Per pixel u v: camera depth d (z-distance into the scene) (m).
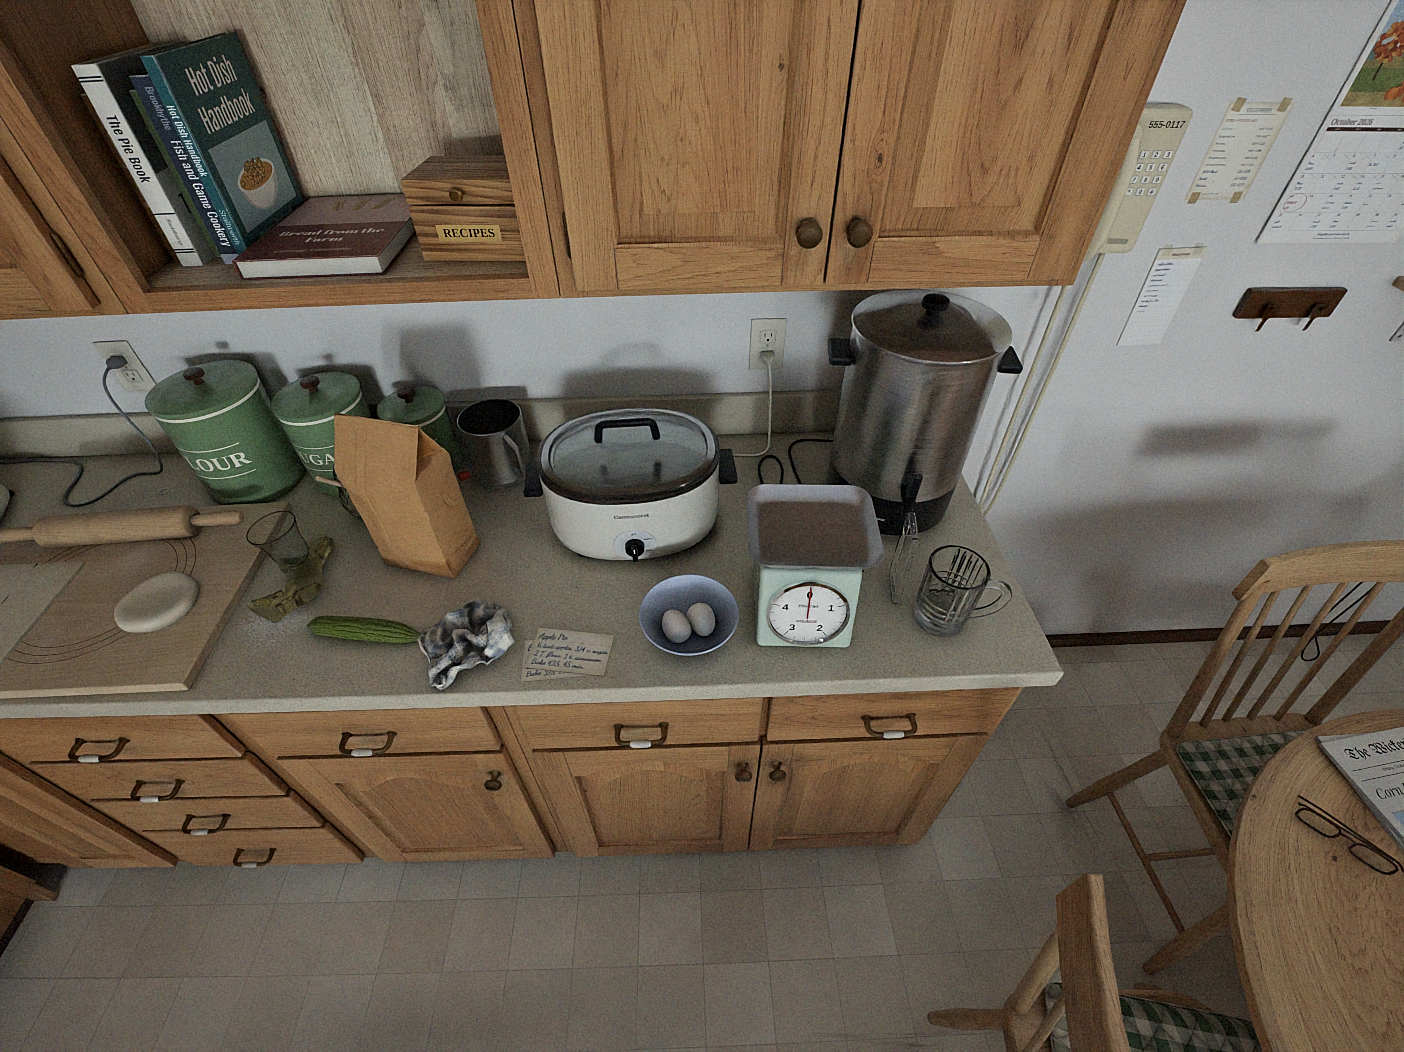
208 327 1.210
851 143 0.734
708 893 1.558
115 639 1.007
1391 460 1.542
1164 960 1.367
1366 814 0.949
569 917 1.525
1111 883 1.554
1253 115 1.006
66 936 1.498
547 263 0.843
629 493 1.014
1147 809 1.680
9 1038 1.354
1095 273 1.157
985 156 0.749
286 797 1.232
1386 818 0.931
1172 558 1.777
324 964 1.458
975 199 0.783
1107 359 1.320
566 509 1.049
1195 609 1.953
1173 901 1.521
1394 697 1.897
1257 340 1.297
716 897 1.552
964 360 0.902
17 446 1.365
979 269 0.844
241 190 0.880
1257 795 0.975
